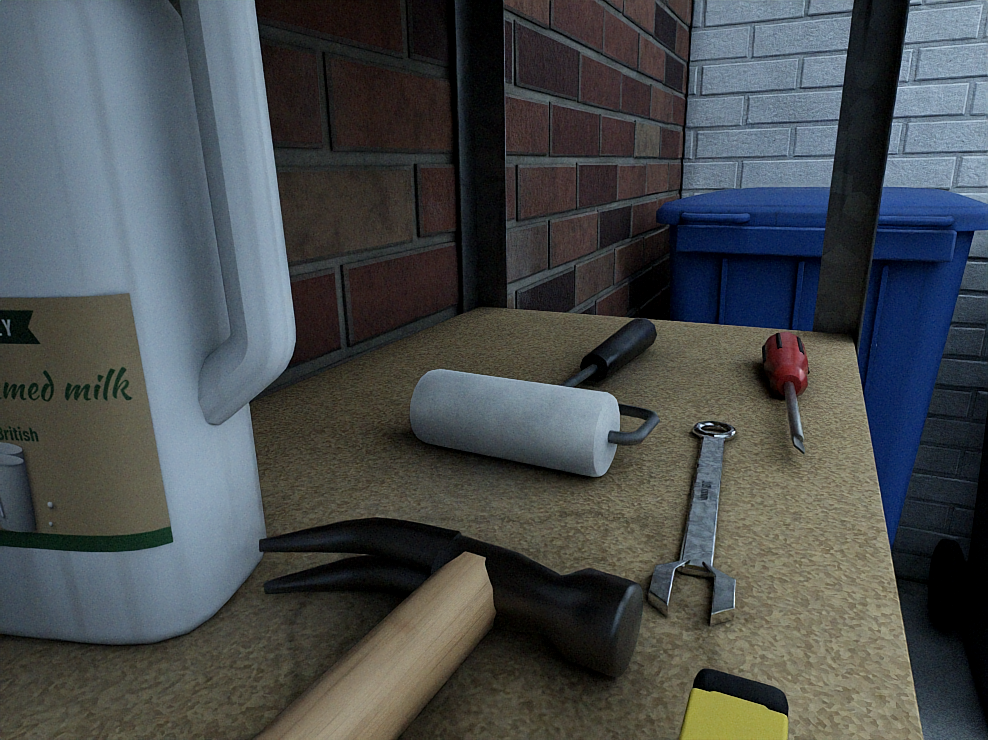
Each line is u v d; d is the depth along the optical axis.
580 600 0.185
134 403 0.182
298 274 0.470
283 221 0.446
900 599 1.647
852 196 0.536
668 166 1.556
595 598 0.184
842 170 0.535
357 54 0.503
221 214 0.183
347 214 0.506
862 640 0.202
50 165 0.162
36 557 0.196
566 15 0.863
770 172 1.611
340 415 0.398
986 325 1.509
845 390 0.424
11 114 0.158
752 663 0.194
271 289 0.191
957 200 0.997
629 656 0.191
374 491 0.302
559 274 0.953
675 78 1.508
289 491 0.304
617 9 1.066
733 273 1.157
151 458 0.188
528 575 0.198
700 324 0.607
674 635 0.206
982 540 1.372
